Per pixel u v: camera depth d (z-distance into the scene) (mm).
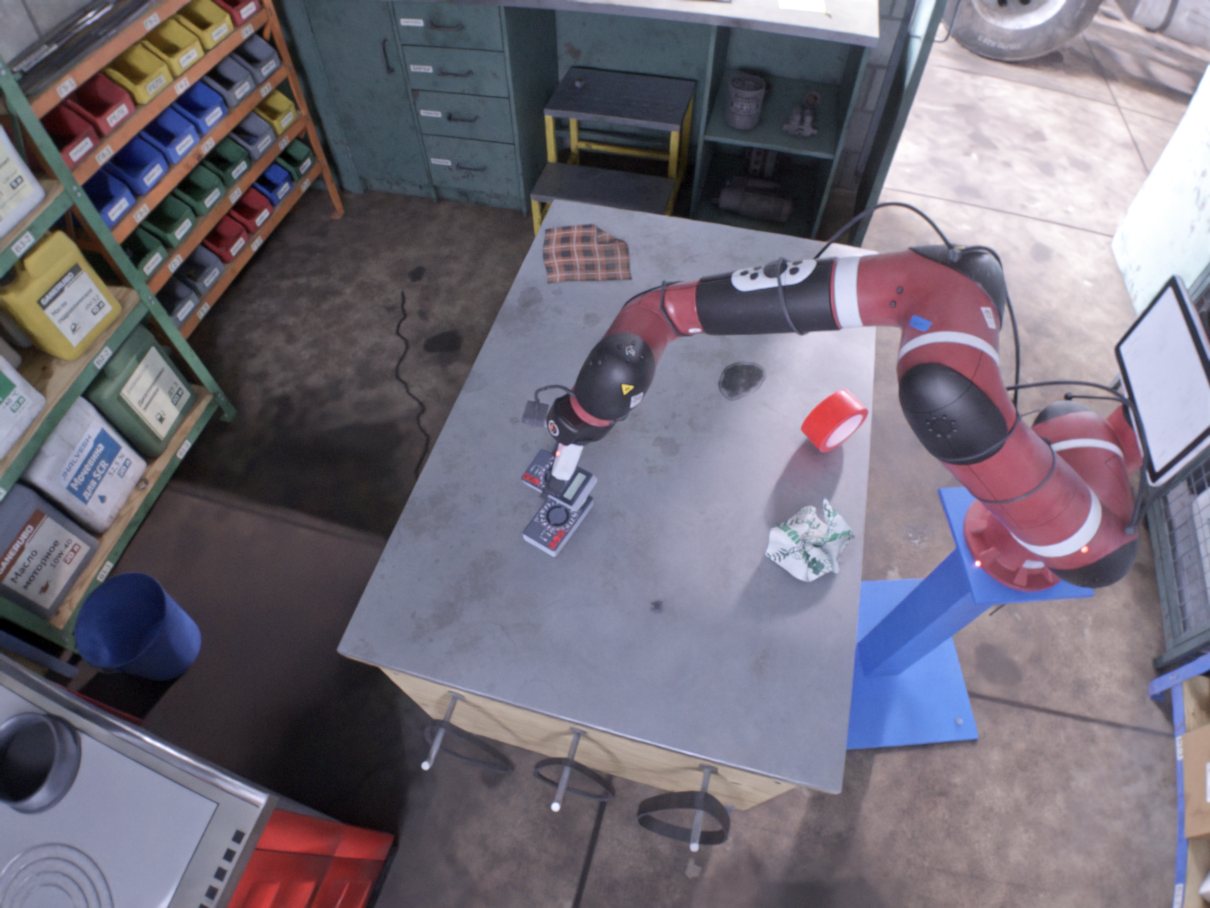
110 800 941
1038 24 3504
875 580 1998
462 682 1029
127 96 1806
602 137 3038
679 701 1003
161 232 2108
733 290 863
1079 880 1514
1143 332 865
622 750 1160
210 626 1982
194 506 2216
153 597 1906
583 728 1084
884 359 2469
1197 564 1833
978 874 1549
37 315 1612
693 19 2061
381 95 2646
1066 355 2461
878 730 1750
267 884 1009
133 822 925
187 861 897
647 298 933
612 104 2613
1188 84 3765
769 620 1067
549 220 1629
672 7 2063
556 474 1040
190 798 946
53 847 899
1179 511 1851
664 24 2636
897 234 2858
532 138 2817
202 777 961
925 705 1779
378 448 2321
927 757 1715
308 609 2006
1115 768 1658
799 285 809
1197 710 1592
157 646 1723
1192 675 1597
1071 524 737
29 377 1742
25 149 1662
